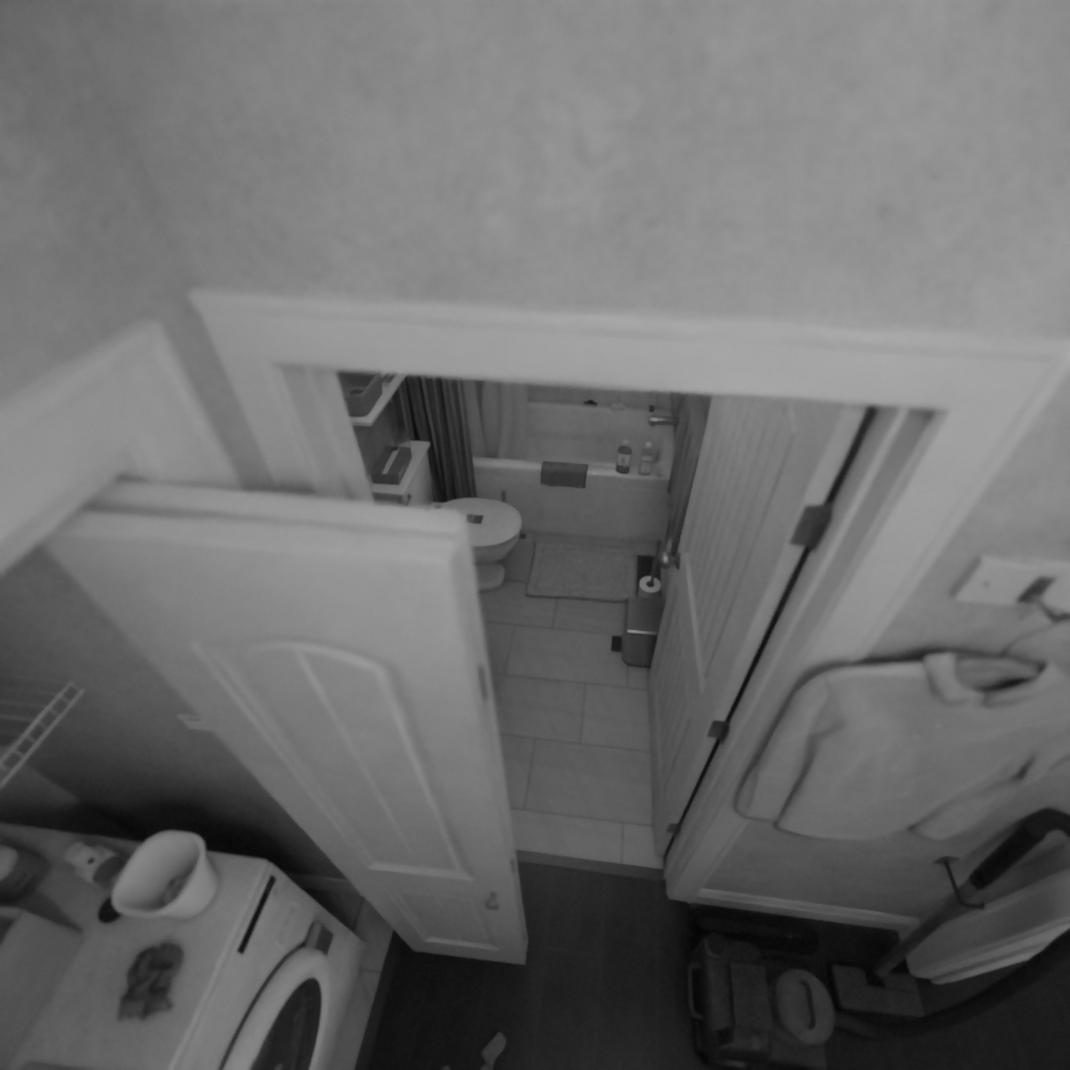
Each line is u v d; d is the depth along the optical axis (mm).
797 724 944
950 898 1447
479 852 1016
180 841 1116
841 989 1771
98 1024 1006
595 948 1878
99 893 1156
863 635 848
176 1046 986
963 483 639
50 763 1404
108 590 542
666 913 1953
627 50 423
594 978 1819
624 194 490
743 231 499
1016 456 622
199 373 610
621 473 3029
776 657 1017
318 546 474
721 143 456
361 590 501
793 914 1935
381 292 578
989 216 469
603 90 442
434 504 2991
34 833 1240
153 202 533
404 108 465
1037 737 894
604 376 600
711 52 418
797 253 506
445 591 490
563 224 513
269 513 505
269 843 1692
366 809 930
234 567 496
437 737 697
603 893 1997
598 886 2013
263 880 1197
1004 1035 1725
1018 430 581
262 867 1195
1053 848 1335
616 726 2471
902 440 660
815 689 883
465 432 2874
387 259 554
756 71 423
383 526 495
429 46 436
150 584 527
